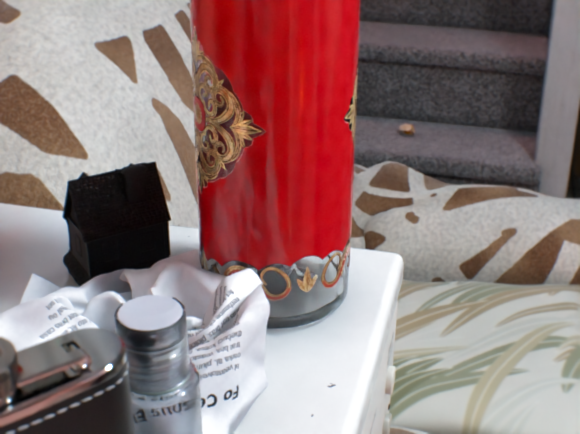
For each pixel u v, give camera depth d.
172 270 0.480
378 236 1.322
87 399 0.258
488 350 1.097
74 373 0.257
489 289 1.229
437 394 1.015
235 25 0.414
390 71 2.192
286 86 0.423
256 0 0.406
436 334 1.139
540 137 1.940
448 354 1.096
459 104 2.182
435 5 2.322
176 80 0.971
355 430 0.420
